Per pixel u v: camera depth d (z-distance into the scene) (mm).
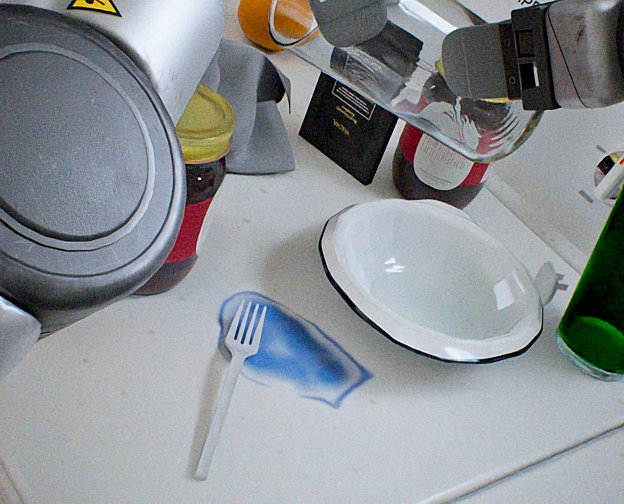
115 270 321
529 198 968
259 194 841
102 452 595
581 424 745
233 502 596
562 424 738
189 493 591
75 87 328
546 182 960
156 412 630
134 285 328
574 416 749
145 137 343
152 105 350
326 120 905
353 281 714
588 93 530
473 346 702
